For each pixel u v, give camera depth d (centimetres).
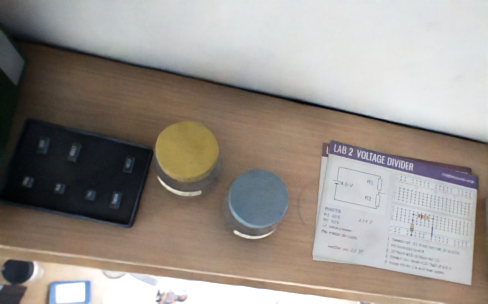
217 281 82.3
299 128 54.5
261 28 41.9
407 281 53.6
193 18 41.6
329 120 55.8
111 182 46.4
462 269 55.6
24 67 47.4
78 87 48.7
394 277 53.3
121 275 113.7
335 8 38.0
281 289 85.0
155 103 50.5
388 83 49.1
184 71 51.7
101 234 45.9
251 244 49.7
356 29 40.5
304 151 54.0
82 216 44.6
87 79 49.1
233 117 52.6
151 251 46.8
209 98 52.3
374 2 36.7
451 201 57.5
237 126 52.5
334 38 42.2
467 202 58.1
